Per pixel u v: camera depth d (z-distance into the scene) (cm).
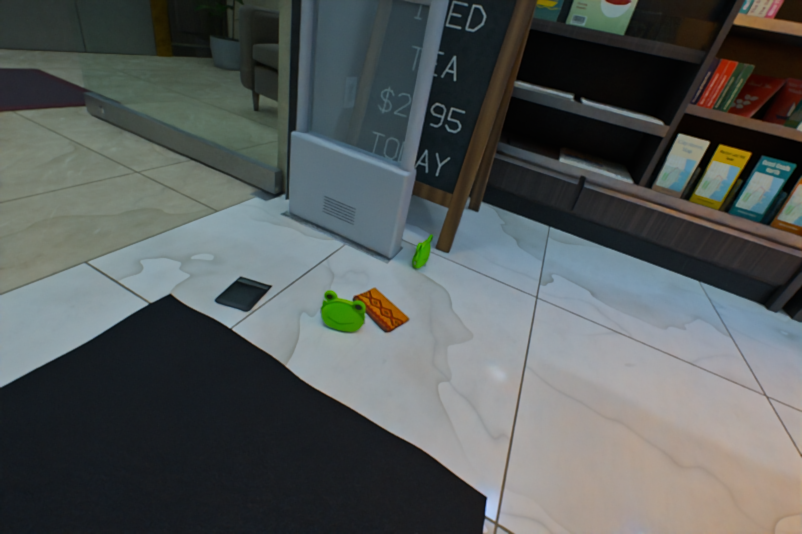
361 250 106.6
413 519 50.2
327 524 47.7
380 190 98.3
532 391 74.7
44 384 55.6
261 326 74.8
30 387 54.9
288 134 114.3
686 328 107.3
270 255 96.3
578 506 56.7
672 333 103.5
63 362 59.2
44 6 228.4
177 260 87.0
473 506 53.2
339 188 104.1
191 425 54.9
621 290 119.0
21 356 59.0
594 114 129.3
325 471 53.2
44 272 75.3
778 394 89.9
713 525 58.4
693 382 87.3
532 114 167.9
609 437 68.8
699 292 129.4
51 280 73.9
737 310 123.6
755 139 137.7
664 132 122.5
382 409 64.1
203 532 44.4
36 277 73.7
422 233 124.9
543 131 168.5
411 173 95.5
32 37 228.4
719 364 95.5
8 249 78.8
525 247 131.9
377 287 93.9
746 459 71.0
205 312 74.9
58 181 106.1
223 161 130.3
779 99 128.3
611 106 141.7
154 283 79.0
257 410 59.0
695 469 66.7
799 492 67.0
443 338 82.7
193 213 106.2
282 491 49.9
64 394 55.0
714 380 89.5
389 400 66.0
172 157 136.3
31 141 124.2
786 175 118.3
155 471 48.9
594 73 151.9
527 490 57.2
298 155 106.1
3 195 94.9
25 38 225.8
